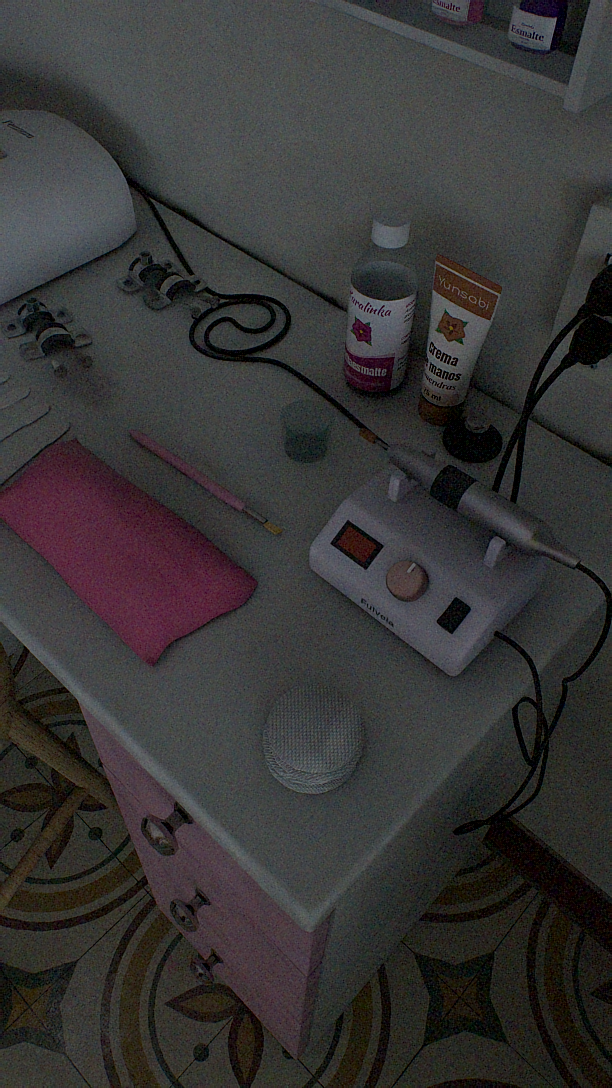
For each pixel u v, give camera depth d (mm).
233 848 473
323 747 488
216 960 948
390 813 485
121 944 1140
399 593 526
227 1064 1056
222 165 807
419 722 522
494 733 632
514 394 711
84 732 1332
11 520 601
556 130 554
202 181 842
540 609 578
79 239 790
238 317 772
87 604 565
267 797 489
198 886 767
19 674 1393
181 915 749
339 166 704
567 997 1114
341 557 558
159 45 773
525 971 1132
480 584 525
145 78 813
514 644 535
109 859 1210
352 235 739
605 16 436
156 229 860
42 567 589
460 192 634
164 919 1161
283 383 717
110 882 1190
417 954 1142
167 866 833
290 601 576
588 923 1158
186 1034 1076
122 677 536
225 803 487
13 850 1214
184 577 550
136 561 550
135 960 1128
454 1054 1070
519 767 974
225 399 702
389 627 553
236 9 685
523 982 1124
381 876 615
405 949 1146
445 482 537
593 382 647
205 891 755
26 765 1295
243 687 534
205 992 1106
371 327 648
